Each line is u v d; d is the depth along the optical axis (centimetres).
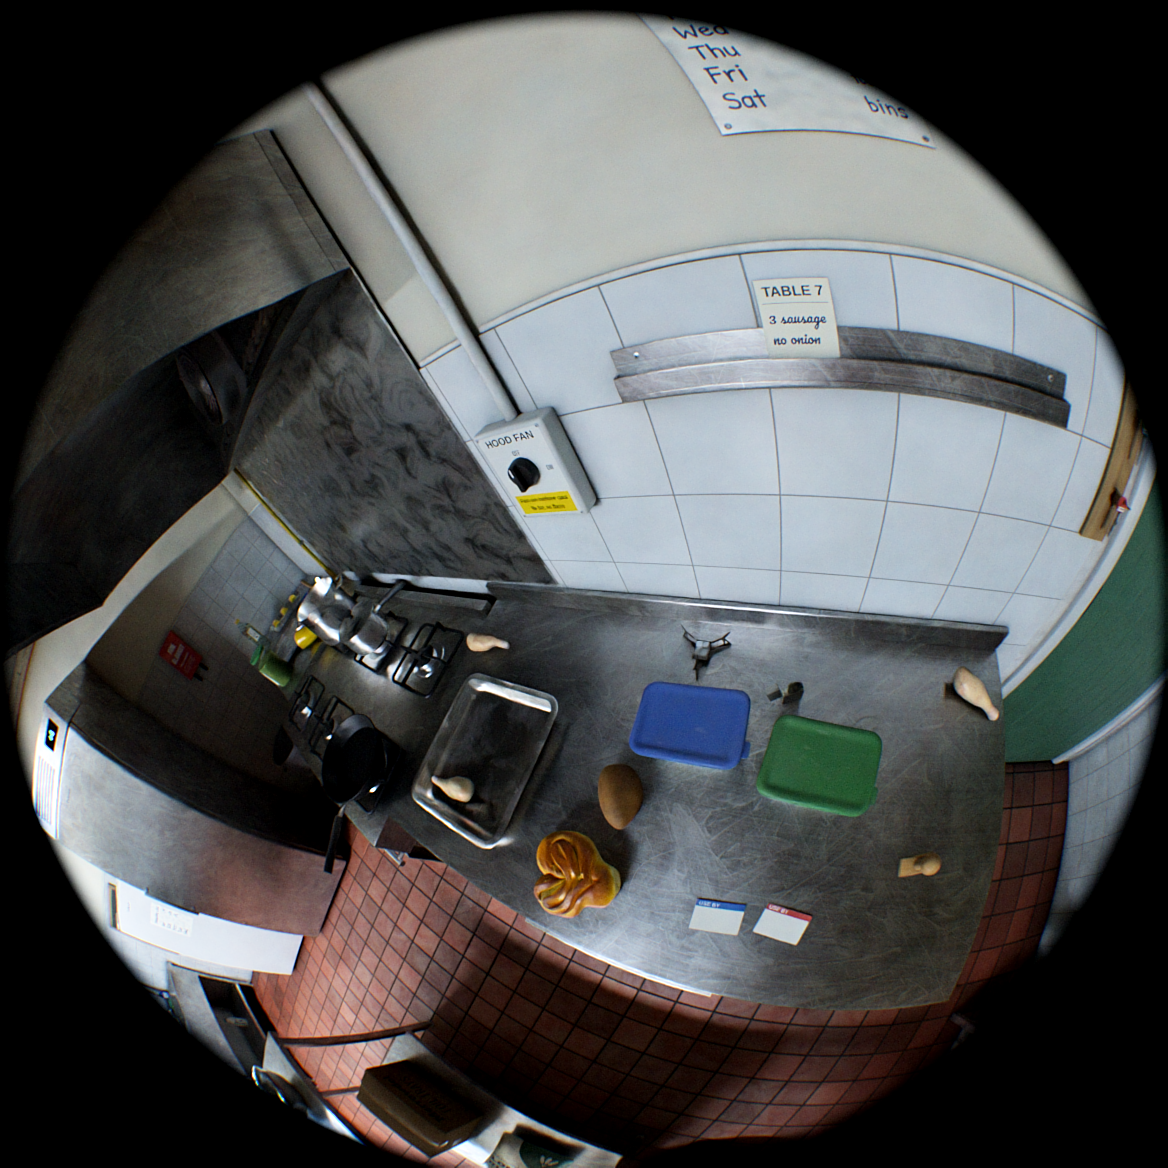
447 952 105.9
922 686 42.7
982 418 18.7
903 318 17.4
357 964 103.2
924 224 8.2
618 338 33.5
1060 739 37.8
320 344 43.1
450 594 114.4
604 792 51.1
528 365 40.1
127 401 28.8
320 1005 77.6
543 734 63.6
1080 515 13.1
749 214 17.1
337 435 64.5
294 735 103.9
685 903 39.8
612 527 60.4
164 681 109.3
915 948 17.7
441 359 42.5
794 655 57.9
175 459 73.6
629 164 16.0
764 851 40.5
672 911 39.6
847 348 23.2
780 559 50.7
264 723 172.5
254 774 159.7
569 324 33.7
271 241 17.4
